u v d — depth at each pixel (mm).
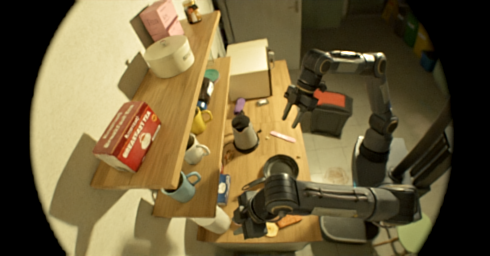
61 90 332
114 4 481
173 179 353
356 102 2405
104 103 449
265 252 1595
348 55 578
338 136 2155
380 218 384
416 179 787
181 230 764
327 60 522
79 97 377
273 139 1226
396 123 803
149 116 408
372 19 3714
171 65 545
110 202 437
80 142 374
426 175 711
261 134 1270
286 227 898
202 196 594
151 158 392
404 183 818
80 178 364
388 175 860
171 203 599
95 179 387
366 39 3260
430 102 2158
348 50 3133
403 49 2913
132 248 482
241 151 1191
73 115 361
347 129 2187
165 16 611
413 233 1065
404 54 2827
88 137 396
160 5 583
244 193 477
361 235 1313
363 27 3547
